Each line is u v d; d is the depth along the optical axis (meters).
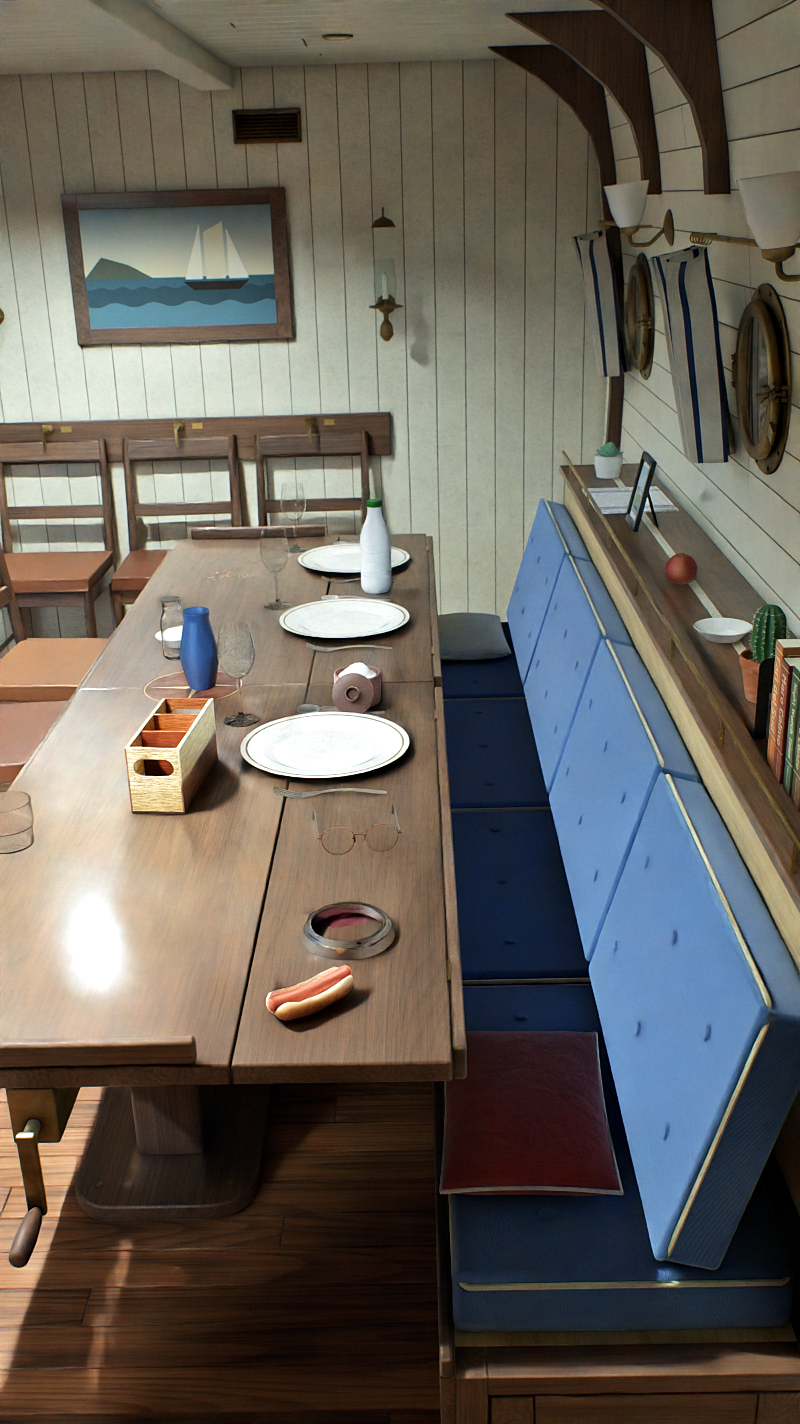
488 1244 1.731
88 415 5.016
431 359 4.931
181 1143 2.495
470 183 4.706
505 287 4.835
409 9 3.289
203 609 2.825
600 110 4.235
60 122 4.643
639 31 2.694
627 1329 1.705
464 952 2.400
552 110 4.617
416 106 4.616
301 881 2.034
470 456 5.062
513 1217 1.776
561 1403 1.673
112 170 4.699
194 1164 2.482
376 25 3.576
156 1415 2.011
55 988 1.775
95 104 4.621
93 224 4.748
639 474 3.364
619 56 3.443
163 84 4.596
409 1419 1.992
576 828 2.613
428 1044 1.636
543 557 3.780
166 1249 2.331
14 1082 1.618
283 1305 2.204
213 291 4.829
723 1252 1.657
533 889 2.609
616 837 2.310
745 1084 1.564
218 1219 2.395
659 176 3.547
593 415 5.002
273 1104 2.695
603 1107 1.908
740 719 2.120
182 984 1.775
